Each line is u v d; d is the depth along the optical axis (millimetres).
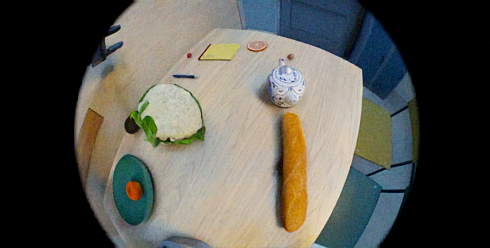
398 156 787
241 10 675
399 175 715
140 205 298
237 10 663
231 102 375
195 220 276
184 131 263
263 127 336
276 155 307
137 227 274
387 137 503
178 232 266
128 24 228
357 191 459
